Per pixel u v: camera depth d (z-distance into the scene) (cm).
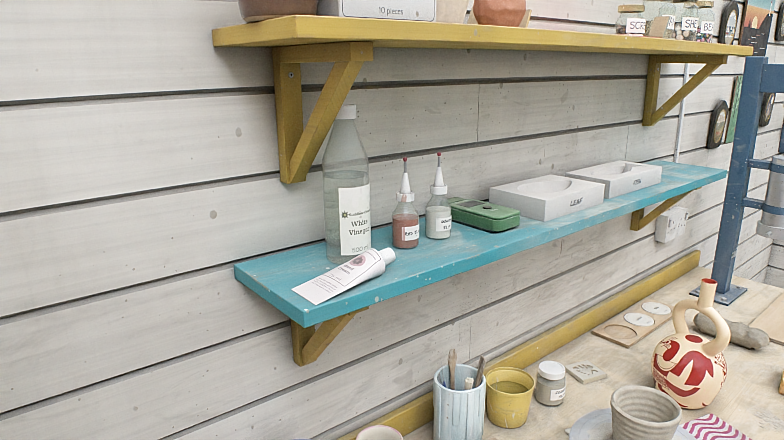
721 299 160.9
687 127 163.9
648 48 94.3
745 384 119.1
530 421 109.2
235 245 75.7
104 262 64.8
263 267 74.6
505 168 110.3
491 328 119.5
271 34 54.8
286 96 73.3
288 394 87.4
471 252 79.7
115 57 60.6
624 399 86.0
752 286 172.3
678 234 168.1
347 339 93.0
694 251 188.5
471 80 99.0
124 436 71.0
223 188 72.7
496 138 106.5
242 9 56.2
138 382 70.8
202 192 70.9
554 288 133.0
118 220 64.8
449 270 75.6
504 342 125.0
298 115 75.1
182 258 71.1
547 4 107.7
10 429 61.6
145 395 71.8
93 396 67.3
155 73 63.8
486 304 116.6
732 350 133.8
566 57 115.6
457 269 76.7
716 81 171.6
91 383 66.8
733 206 158.0
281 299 65.2
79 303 64.1
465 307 111.9
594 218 98.5
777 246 259.1
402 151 91.6
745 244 230.7
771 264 262.7
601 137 131.9
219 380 78.6
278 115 74.5
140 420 72.0
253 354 81.5
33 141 57.2
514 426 106.7
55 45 56.5
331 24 53.1
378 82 85.5
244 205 75.2
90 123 60.5
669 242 173.7
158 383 72.6
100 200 63.5
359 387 97.4
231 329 78.1
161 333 71.4
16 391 61.2
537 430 106.4
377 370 99.4
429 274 73.2
